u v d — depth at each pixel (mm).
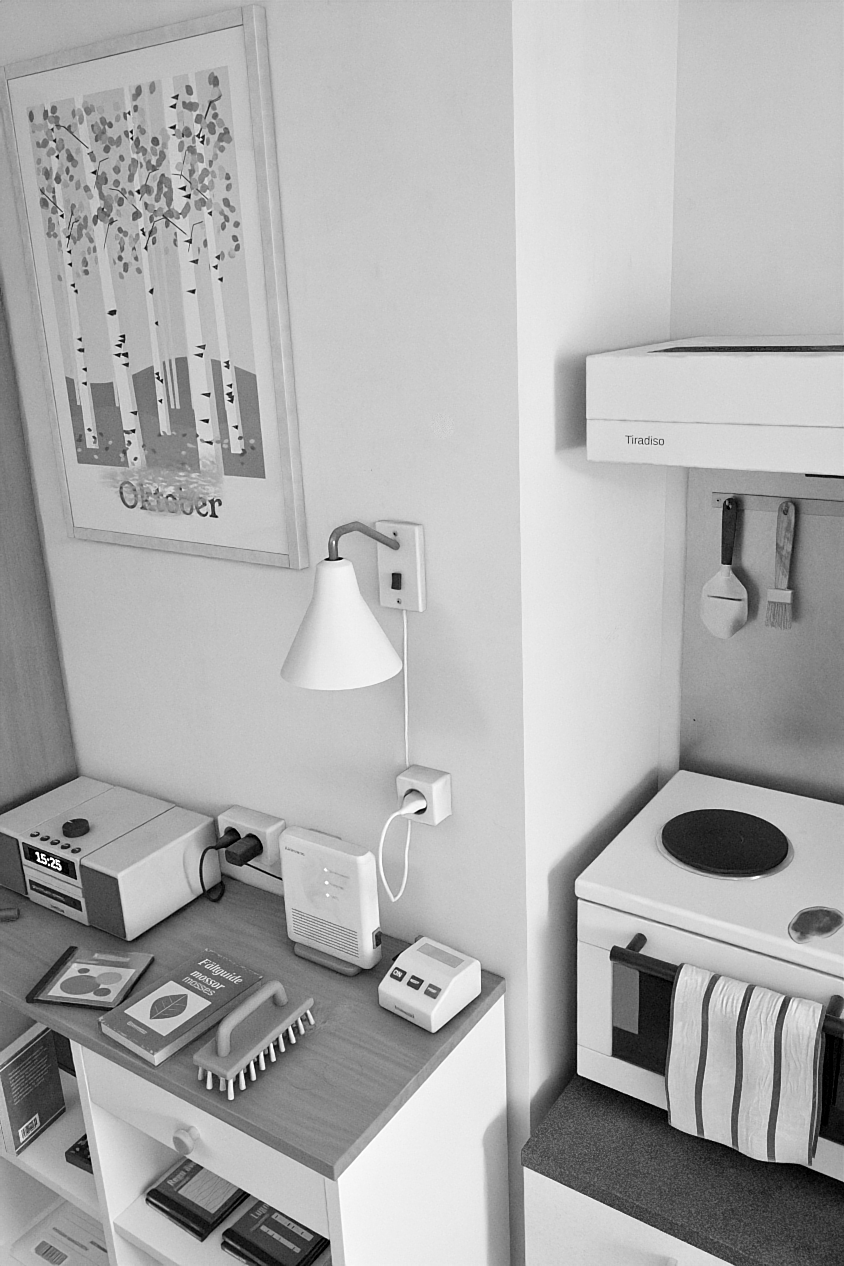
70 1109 1796
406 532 1384
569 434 1384
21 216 1624
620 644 1628
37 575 1850
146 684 1809
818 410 1146
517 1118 1598
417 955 1474
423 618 1431
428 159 1236
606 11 1311
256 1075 1348
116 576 1773
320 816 1656
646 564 1673
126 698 1852
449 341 1289
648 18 1413
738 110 1482
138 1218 1577
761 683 1693
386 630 1474
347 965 1539
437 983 1424
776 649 1663
